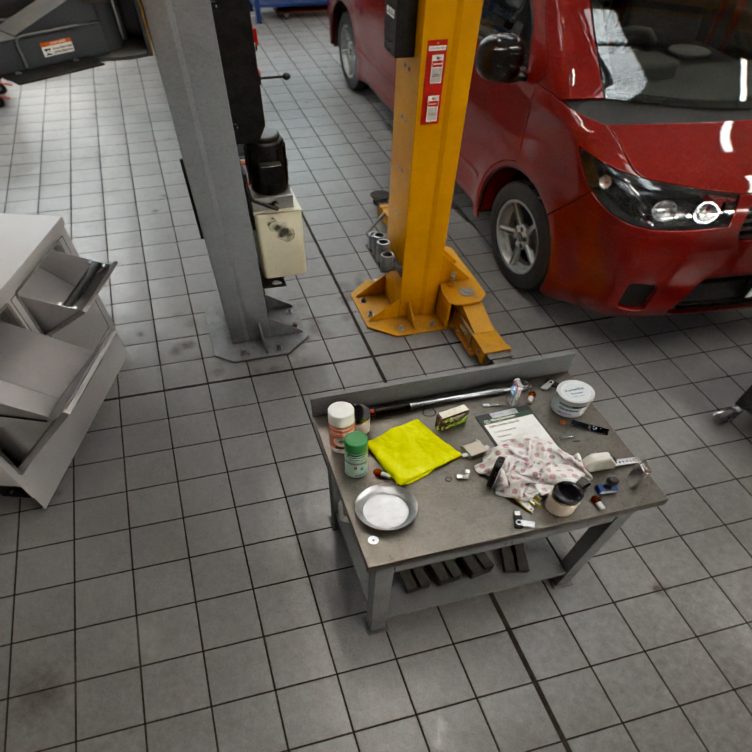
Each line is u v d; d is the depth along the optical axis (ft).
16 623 7.035
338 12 17.525
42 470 7.894
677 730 6.370
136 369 9.917
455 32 6.937
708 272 8.720
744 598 7.380
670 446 8.984
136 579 7.428
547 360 6.111
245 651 6.858
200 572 7.504
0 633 6.953
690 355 10.351
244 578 7.459
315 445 8.893
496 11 11.382
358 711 6.449
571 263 9.402
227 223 8.307
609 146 8.235
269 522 8.001
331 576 7.494
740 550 7.825
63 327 7.536
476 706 6.501
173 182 14.157
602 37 8.429
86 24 5.555
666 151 8.178
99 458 8.673
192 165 7.451
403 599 6.799
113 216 13.102
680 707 6.529
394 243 9.929
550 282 9.903
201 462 8.652
